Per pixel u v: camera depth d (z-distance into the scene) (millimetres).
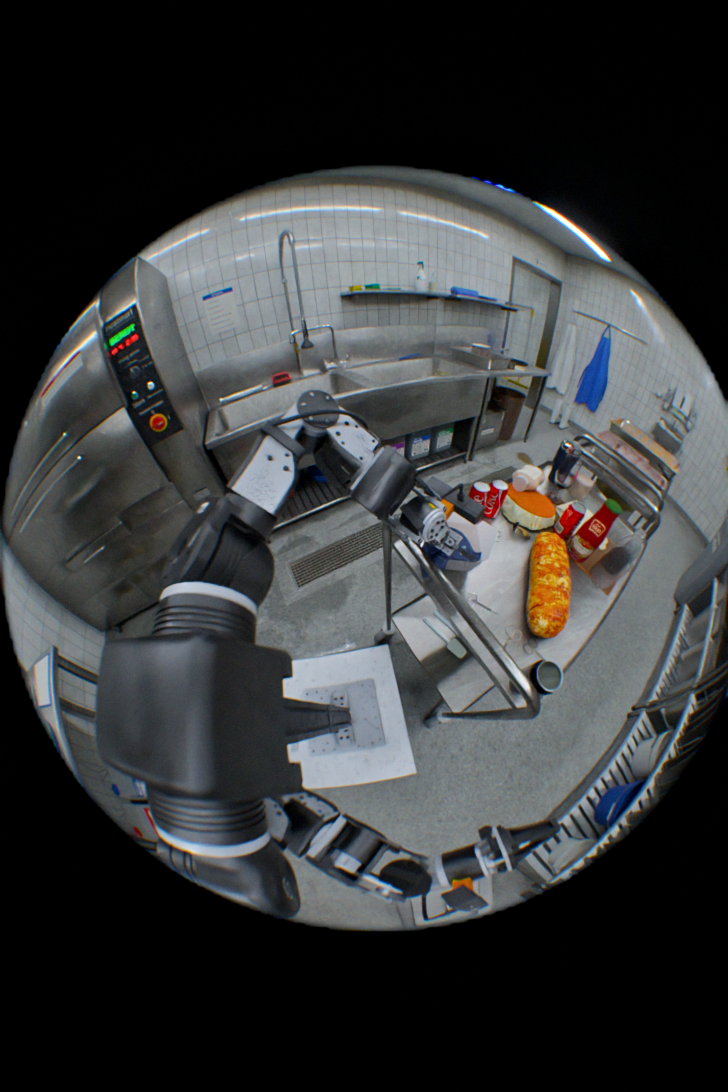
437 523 353
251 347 1307
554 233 743
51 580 680
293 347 1445
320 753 625
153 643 116
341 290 1266
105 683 93
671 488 1829
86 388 407
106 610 1089
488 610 548
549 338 2371
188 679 104
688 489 1569
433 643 1052
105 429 578
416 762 930
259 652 184
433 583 604
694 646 705
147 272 302
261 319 1194
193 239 440
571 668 1112
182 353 967
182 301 806
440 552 552
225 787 84
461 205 740
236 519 239
